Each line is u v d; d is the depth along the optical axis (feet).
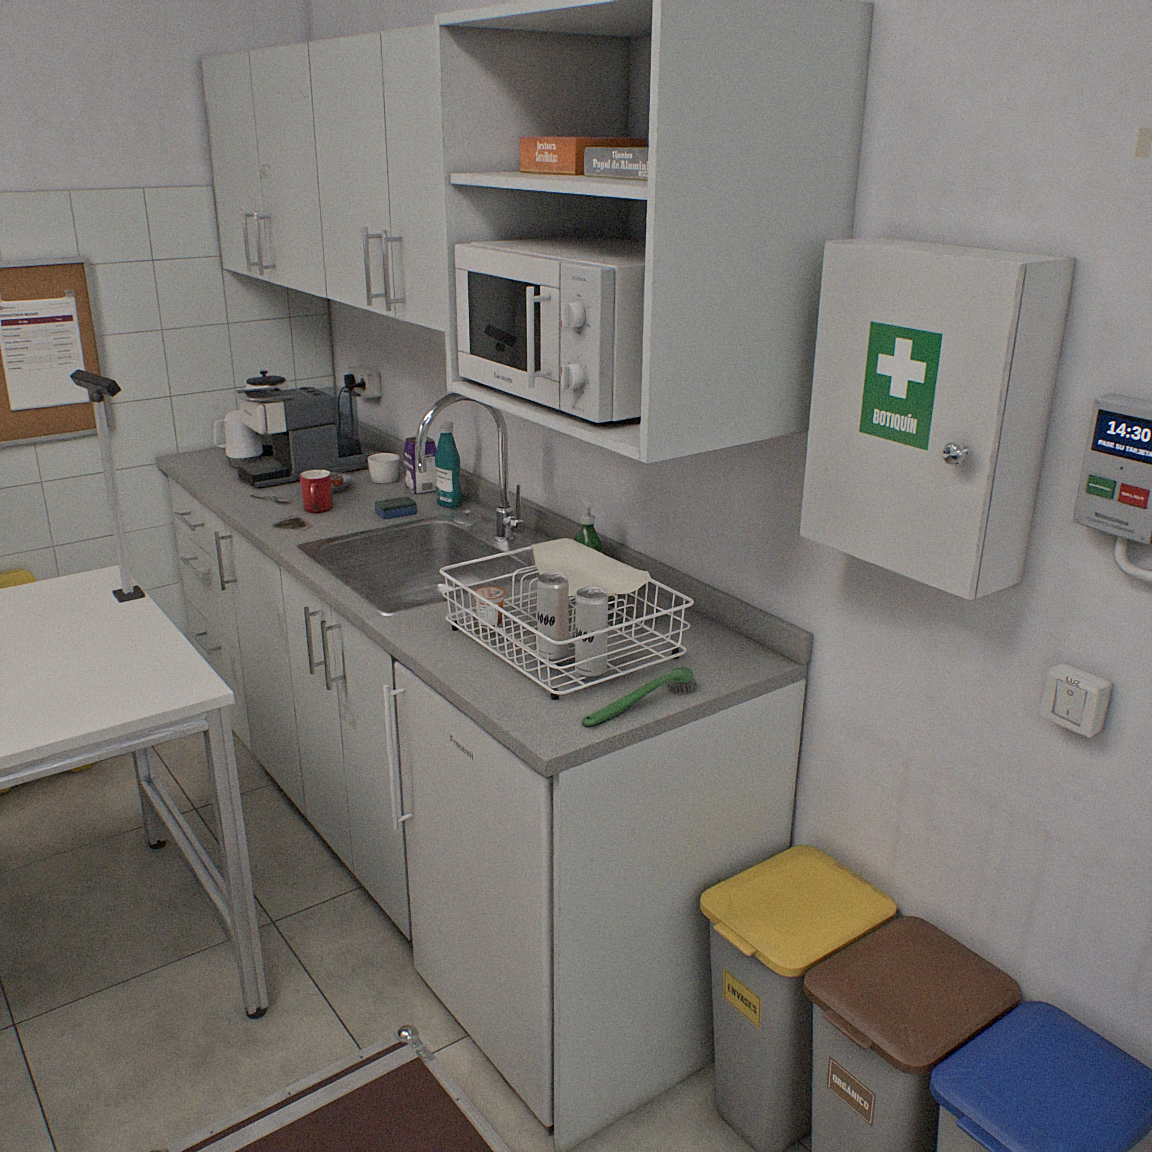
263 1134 6.416
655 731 6.184
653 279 5.173
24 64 9.289
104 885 9.360
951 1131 5.350
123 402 10.634
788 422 6.029
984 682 5.802
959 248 5.206
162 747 11.455
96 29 9.520
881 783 6.574
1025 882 5.863
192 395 11.002
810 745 7.010
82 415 10.406
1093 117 4.684
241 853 7.450
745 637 7.160
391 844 8.130
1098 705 5.168
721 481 7.154
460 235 6.676
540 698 6.379
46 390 10.143
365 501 9.694
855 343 5.470
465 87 6.393
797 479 6.594
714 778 6.632
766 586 7.023
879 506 5.574
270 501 9.679
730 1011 6.727
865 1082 5.810
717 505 7.238
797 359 5.915
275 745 10.022
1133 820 5.260
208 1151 6.302
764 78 5.183
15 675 7.186
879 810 6.636
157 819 9.239
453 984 7.684
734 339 5.598
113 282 10.235
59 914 9.006
